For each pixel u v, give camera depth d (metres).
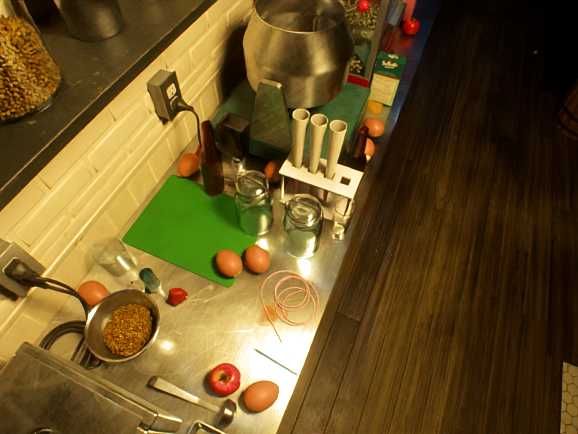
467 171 2.357
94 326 0.813
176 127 1.091
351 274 1.943
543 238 2.106
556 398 1.642
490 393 1.648
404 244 2.051
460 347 1.756
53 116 0.467
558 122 2.590
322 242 1.006
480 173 2.353
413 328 1.799
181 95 0.979
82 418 0.579
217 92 1.249
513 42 3.192
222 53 1.184
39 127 0.456
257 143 1.090
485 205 2.217
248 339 0.860
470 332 1.797
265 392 0.749
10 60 0.410
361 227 2.101
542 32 3.309
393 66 1.185
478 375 1.689
